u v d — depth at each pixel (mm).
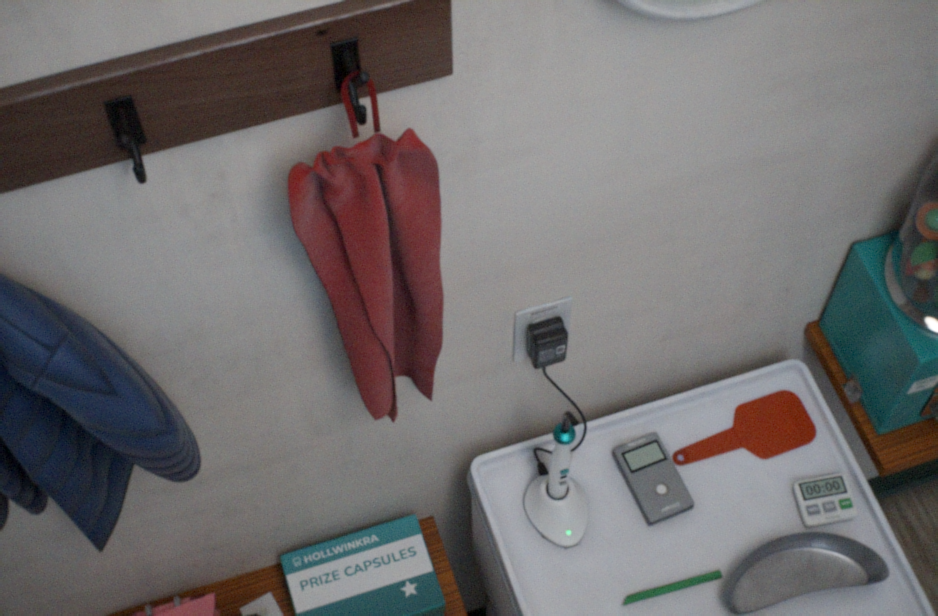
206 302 1272
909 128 1432
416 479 1787
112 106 979
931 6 1251
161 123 1016
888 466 1664
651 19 1133
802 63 1262
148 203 1119
